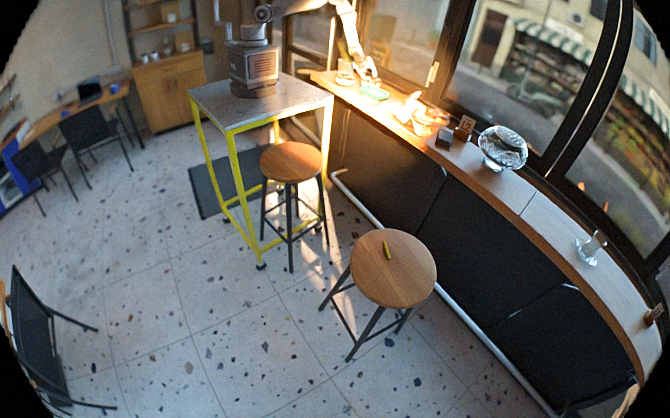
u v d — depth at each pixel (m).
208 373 1.021
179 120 2.540
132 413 0.714
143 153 2.251
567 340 0.766
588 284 0.452
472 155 0.825
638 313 0.350
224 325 1.233
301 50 1.848
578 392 0.666
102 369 0.820
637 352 0.249
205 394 0.935
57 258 1.191
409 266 0.824
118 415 0.662
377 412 0.989
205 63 2.602
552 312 0.838
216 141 2.514
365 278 0.775
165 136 2.516
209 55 2.564
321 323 1.328
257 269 1.492
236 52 0.842
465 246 1.223
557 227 0.603
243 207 1.075
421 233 1.492
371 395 1.056
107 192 1.786
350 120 1.689
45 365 0.357
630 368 0.371
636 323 0.326
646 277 0.395
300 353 1.189
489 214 1.038
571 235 0.584
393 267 0.815
